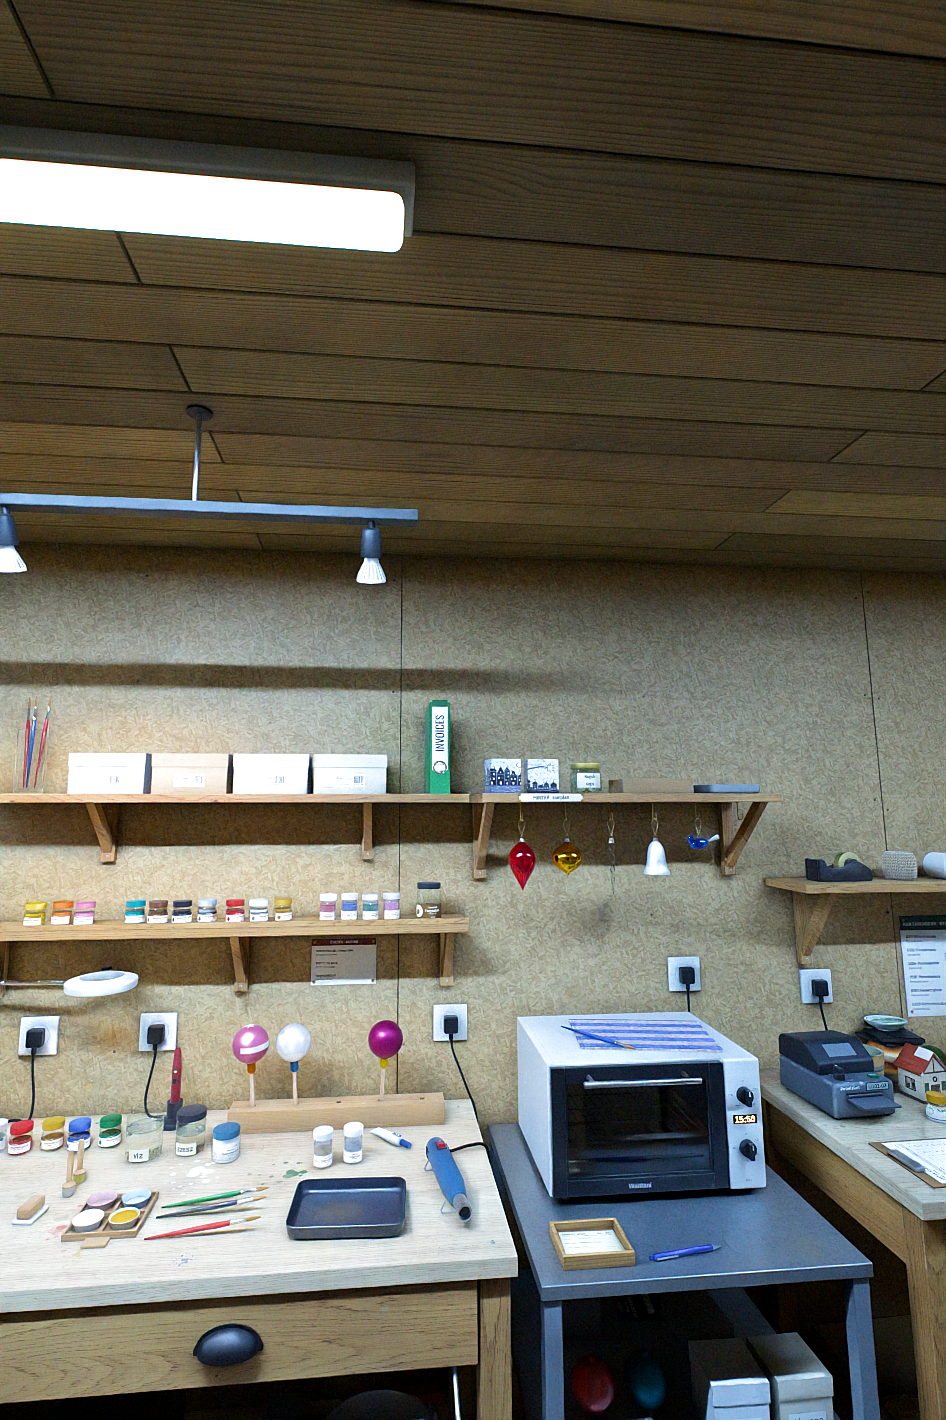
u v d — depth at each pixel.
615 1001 1.754
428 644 1.844
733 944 1.805
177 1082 1.554
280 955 1.690
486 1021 1.715
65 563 1.780
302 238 0.754
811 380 1.104
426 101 0.665
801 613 1.966
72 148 0.688
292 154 0.712
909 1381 1.582
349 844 1.746
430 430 1.249
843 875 1.737
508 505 1.563
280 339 1.005
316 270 0.875
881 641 1.978
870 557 1.895
